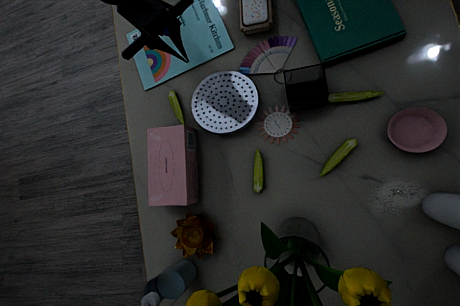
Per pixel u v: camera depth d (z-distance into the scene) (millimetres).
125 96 717
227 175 605
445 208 405
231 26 641
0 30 2129
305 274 335
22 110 1953
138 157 684
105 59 1760
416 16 520
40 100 1907
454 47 495
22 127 1935
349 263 511
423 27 514
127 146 1633
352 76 545
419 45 513
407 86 512
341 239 519
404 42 522
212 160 620
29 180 1858
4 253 1858
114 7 762
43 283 1723
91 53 1803
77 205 1704
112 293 1556
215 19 651
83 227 1671
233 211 592
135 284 1516
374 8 524
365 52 542
